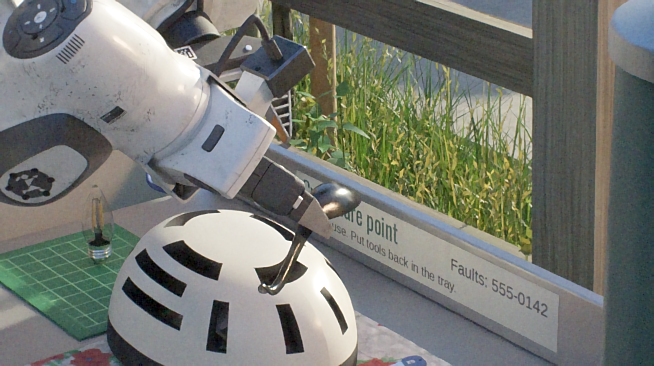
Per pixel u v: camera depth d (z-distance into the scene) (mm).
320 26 3784
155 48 1202
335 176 1803
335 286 1540
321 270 1541
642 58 567
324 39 3796
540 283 1555
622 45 578
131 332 1541
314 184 1829
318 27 3785
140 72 1188
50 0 1178
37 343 1627
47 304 1704
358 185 1777
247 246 1541
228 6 1506
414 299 1707
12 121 1197
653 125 573
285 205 1282
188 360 1495
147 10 1447
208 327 1484
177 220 1607
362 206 1763
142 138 1225
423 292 1710
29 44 1161
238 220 1587
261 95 1300
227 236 1555
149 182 1302
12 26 1181
